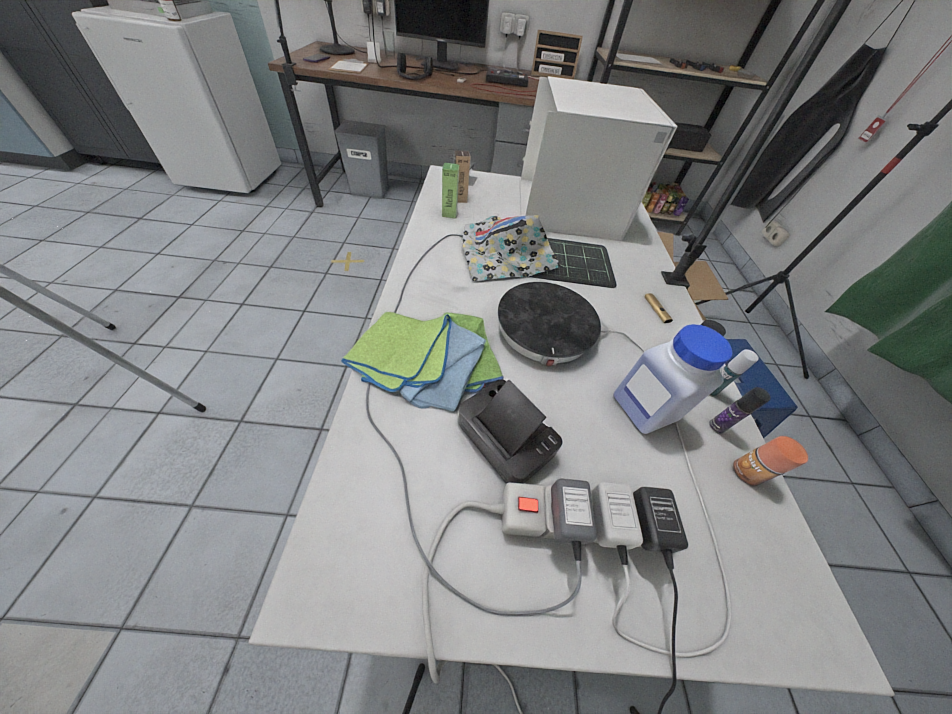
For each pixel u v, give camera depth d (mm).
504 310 637
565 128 722
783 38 1923
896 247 1418
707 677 360
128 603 903
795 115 1790
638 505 408
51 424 1182
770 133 577
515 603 385
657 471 503
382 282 1827
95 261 1719
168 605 909
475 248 819
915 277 1120
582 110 716
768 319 1943
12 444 1128
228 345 1467
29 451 1119
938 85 1340
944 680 965
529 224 748
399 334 620
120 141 2157
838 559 1146
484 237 826
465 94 1695
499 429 466
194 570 961
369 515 428
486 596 387
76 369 1325
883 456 1384
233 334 1508
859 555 1161
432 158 2537
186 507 1060
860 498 1295
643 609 393
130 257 1763
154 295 1611
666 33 1938
